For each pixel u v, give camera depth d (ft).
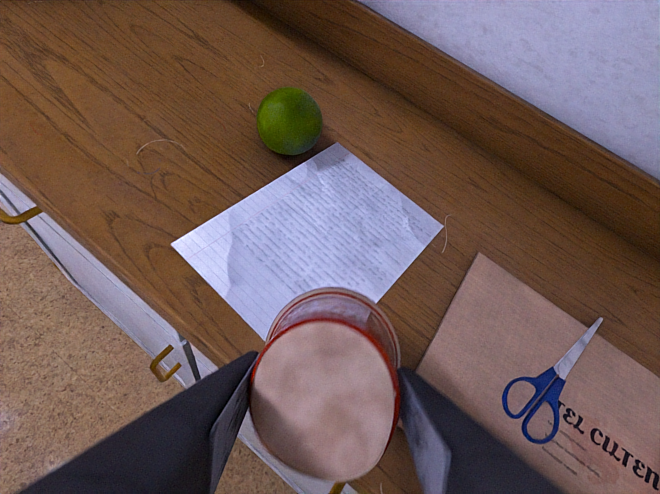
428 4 1.456
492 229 1.354
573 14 1.217
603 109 1.330
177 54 1.483
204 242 1.022
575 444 0.942
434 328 1.050
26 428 2.948
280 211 1.152
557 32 1.271
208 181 1.150
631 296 1.335
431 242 1.240
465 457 0.260
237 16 1.774
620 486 0.909
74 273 2.691
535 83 1.406
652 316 1.303
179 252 0.986
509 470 0.245
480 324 1.082
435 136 1.610
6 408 2.988
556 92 1.384
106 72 1.318
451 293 1.137
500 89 1.452
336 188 1.272
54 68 1.265
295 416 0.367
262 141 1.316
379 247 1.169
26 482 2.768
